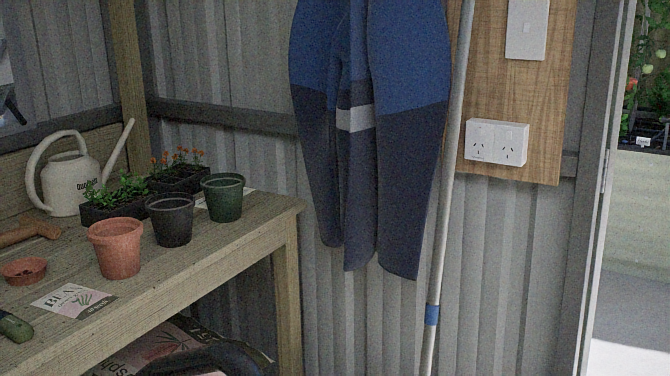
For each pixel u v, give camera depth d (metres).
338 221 1.482
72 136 1.604
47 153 1.545
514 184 1.374
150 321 1.197
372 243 1.436
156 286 1.168
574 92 1.244
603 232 1.359
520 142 1.237
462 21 1.176
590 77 1.181
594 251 1.366
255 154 1.712
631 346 2.446
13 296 1.143
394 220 1.329
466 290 1.502
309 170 1.487
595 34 1.155
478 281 1.479
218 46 1.685
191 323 1.760
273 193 1.602
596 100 1.188
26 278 1.171
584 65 1.220
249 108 1.675
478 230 1.439
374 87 1.276
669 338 2.490
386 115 1.268
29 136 1.524
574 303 1.329
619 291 2.833
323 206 1.477
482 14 1.236
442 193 1.231
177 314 1.809
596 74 1.174
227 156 1.786
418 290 1.576
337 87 1.379
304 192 1.665
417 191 1.284
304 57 1.403
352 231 1.364
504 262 1.435
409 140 1.261
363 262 1.410
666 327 2.562
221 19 1.653
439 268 1.254
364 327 1.715
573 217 1.276
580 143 1.226
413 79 1.230
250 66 1.632
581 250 1.288
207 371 0.666
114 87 1.780
